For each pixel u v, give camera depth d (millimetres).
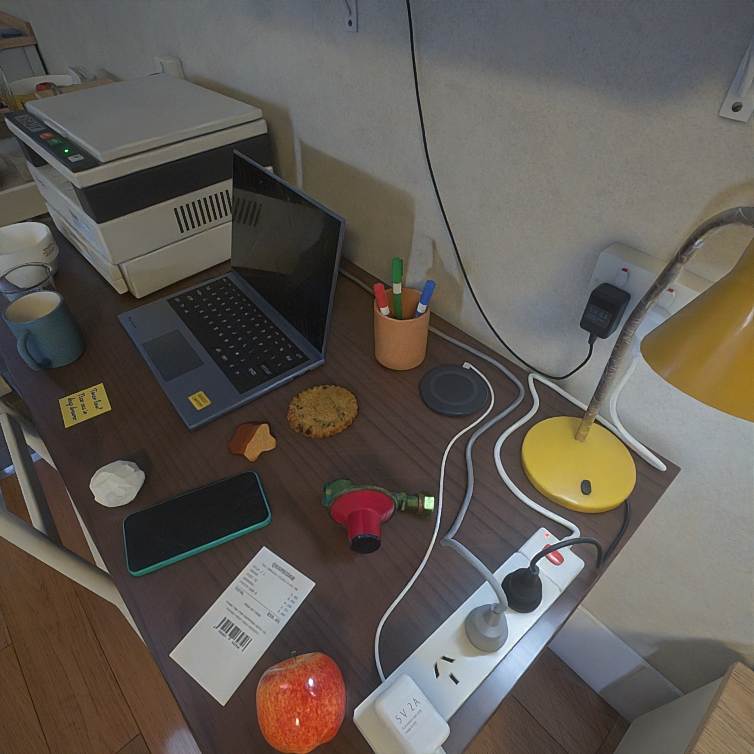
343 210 895
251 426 623
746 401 237
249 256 801
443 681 399
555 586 455
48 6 1603
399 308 696
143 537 514
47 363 687
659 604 765
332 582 490
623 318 536
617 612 859
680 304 480
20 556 1261
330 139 822
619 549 514
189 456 601
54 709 1016
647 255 511
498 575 463
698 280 476
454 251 731
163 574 495
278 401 666
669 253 497
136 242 775
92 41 1447
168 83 931
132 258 785
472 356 731
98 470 546
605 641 917
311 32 730
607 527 532
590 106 484
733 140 409
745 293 246
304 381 694
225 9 864
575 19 455
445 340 757
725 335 248
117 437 622
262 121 820
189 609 471
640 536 725
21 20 1913
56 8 1551
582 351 642
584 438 578
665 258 502
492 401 661
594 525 534
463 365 708
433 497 530
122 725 998
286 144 930
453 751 390
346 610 471
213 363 703
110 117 785
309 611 470
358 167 803
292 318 742
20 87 1566
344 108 759
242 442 605
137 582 489
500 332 742
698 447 579
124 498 541
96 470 586
